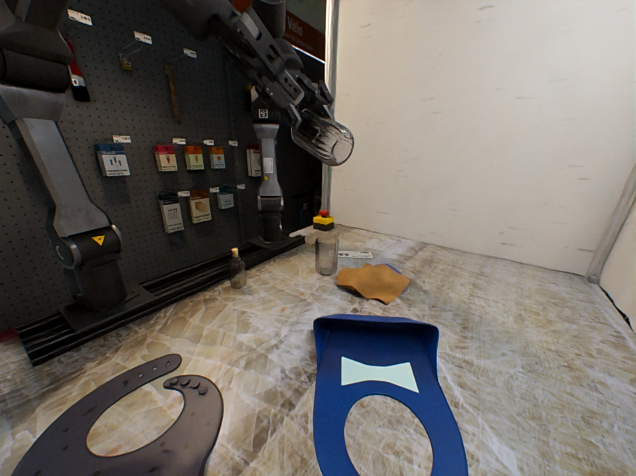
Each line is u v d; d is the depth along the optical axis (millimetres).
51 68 369
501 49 710
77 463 274
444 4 755
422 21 794
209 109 1554
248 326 494
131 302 498
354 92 975
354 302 582
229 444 298
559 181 717
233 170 1783
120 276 490
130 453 284
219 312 533
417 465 283
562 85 663
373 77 924
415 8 794
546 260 782
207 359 415
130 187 1300
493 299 611
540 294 639
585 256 733
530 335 492
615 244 664
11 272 1027
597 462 291
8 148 952
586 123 657
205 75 1484
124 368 394
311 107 458
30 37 330
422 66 828
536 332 501
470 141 809
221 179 1721
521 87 706
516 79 709
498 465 285
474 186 840
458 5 736
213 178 1671
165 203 1402
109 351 425
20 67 342
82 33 1043
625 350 461
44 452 283
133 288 546
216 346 443
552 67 663
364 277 606
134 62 1202
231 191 1739
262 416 330
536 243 785
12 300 1047
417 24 803
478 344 465
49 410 329
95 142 1151
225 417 327
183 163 1491
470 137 806
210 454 288
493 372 407
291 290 624
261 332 479
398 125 918
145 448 290
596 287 681
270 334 475
